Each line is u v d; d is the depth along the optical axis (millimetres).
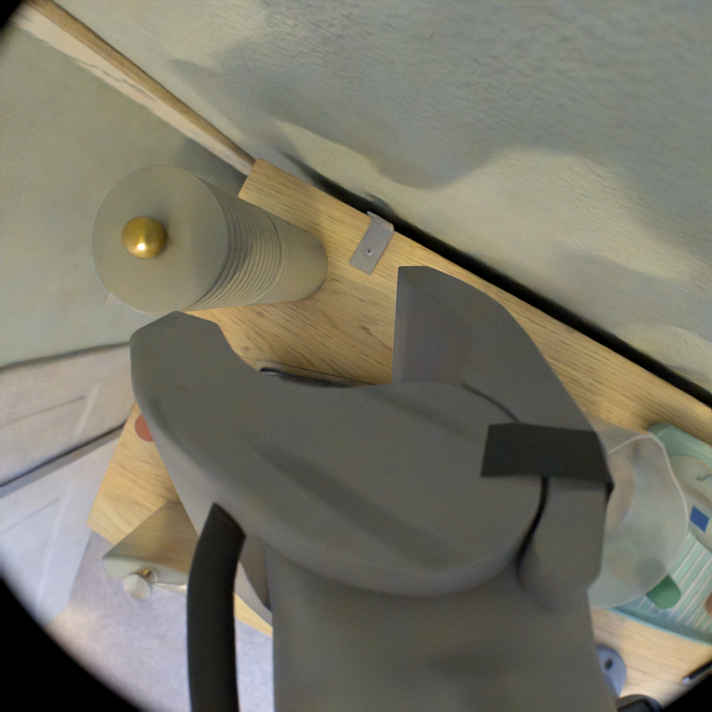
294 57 155
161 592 1379
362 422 85
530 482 75
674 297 191
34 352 732
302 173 496
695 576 403
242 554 93
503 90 105
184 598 1376
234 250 196
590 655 65
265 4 122
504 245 288
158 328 121
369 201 428
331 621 63
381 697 54
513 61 91
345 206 406
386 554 62
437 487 73
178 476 89
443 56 104
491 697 52
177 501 419
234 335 415
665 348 328
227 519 76
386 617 64
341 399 90
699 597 404
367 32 111
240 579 103
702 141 80
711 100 68
